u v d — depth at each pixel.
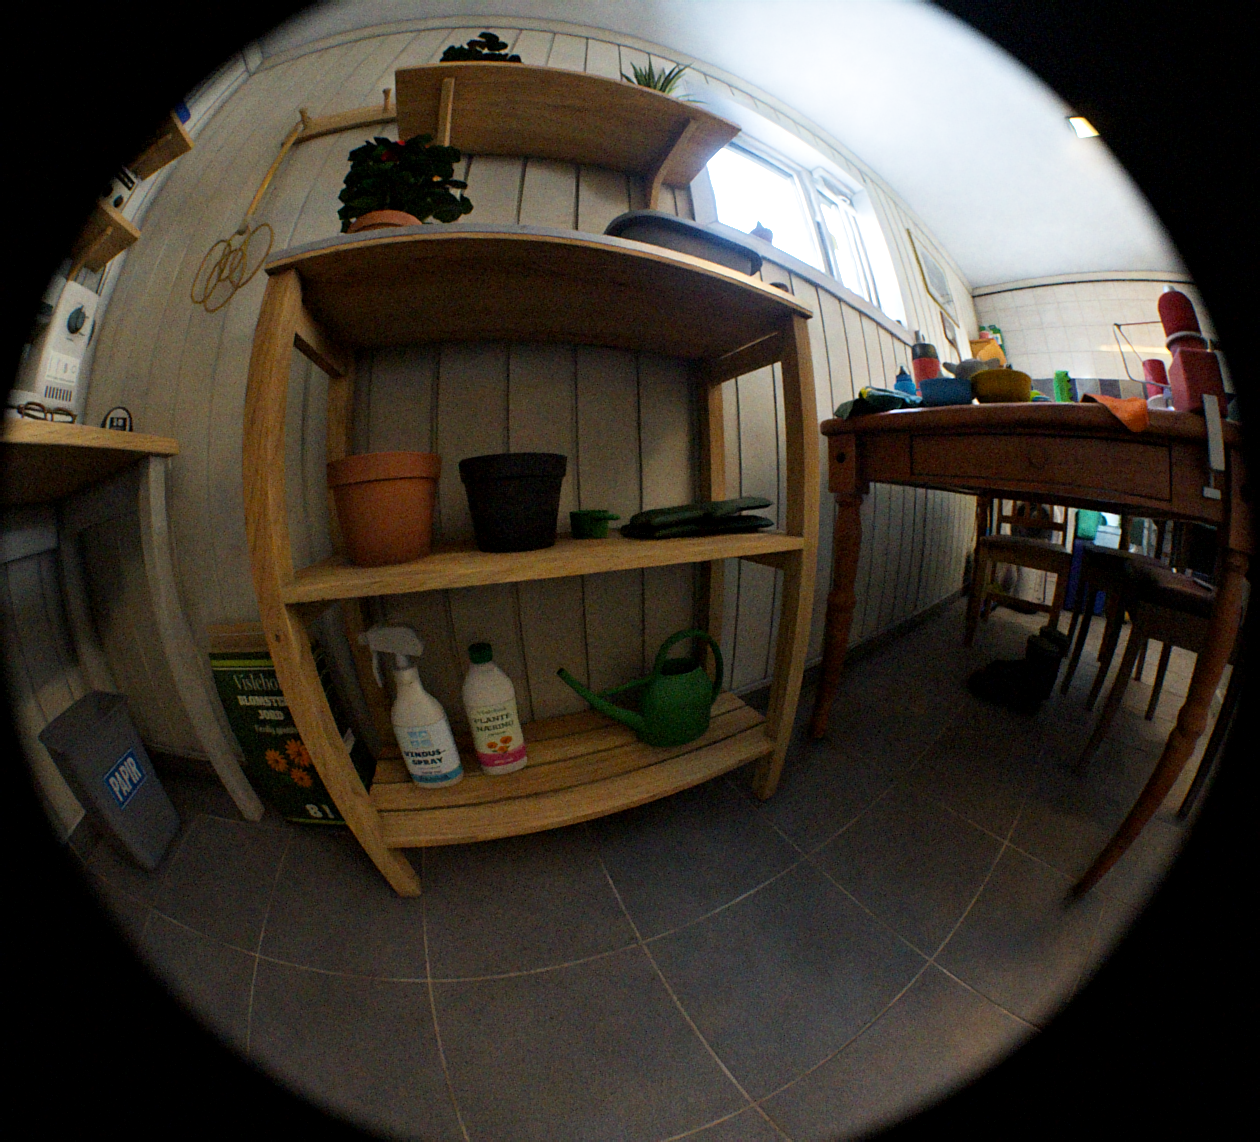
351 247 0.196
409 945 0.238
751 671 0.840
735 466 0.724
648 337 0.540
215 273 0.231
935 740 0.585
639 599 0.692
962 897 0.201
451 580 0.308
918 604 1.218
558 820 0.394
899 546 1.061
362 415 0.453
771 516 0.783
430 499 0.385
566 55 0.324
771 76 0.424
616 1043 0.141
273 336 0.193
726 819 0.526
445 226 0.227
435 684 0.564
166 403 0.254
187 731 0.328
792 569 0.490
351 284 0.254
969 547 1.489
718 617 0.717
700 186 0.565
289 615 0.252
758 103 0.569
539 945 0.287
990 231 0.744
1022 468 0.289
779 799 0.553
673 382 0.642
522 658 0.623
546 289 0.368
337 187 0.299
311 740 0.264
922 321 1.034
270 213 0.246
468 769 0.479
